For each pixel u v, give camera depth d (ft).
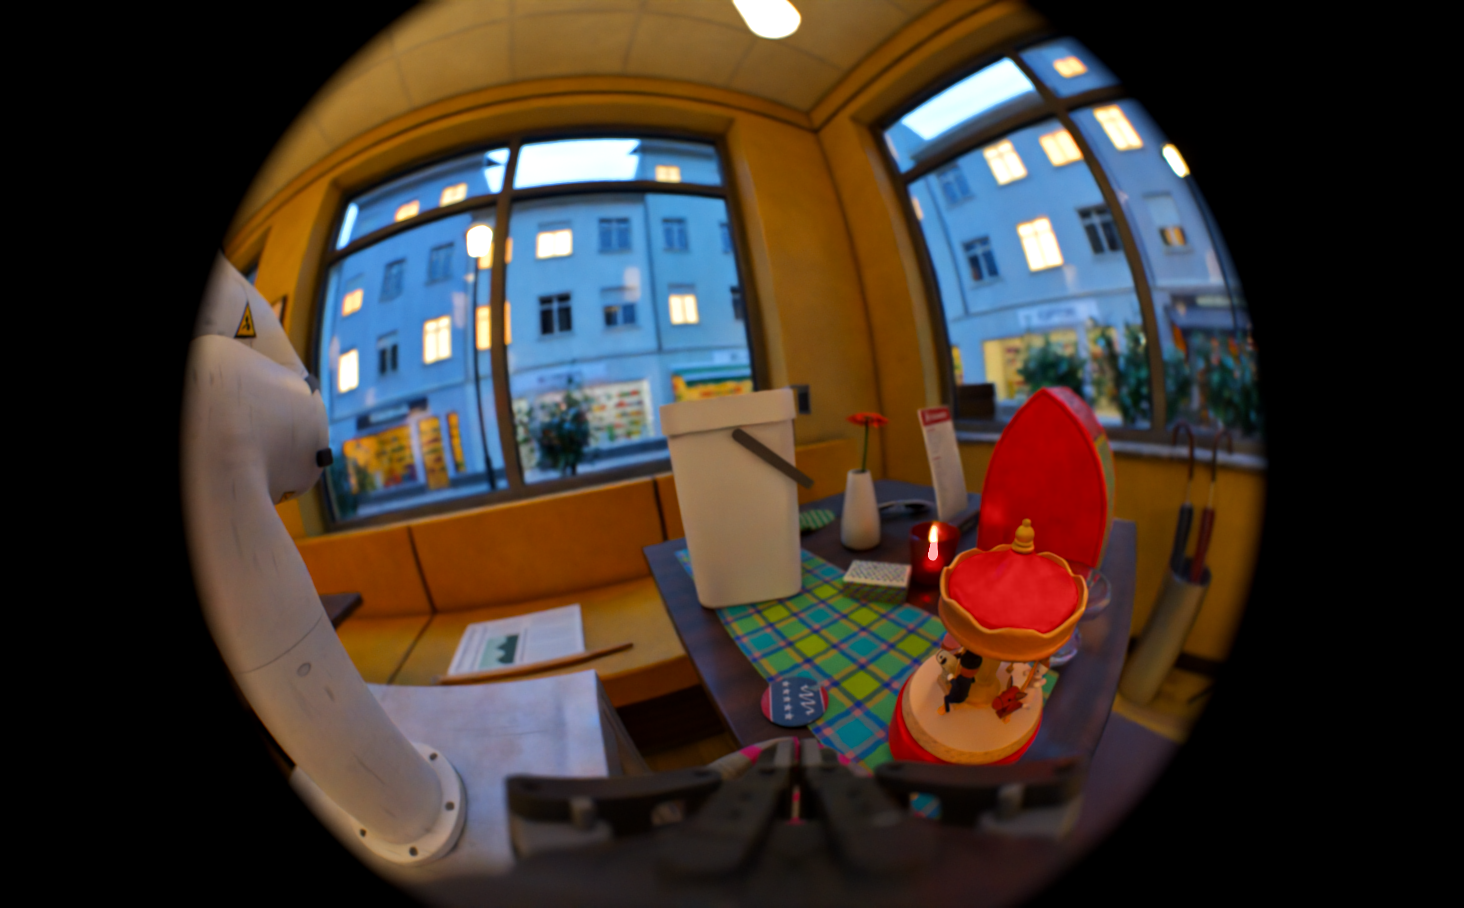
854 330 4.894
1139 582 1.247
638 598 2.996
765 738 0.602
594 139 3.700
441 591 2.543
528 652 2.056
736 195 4.441
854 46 2.091
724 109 3.627
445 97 1.534
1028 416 0.873
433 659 1.727
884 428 5.245
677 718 2.218
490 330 3.318
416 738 0.361
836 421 4.846
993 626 0.305
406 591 2.339
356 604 1.079
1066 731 0.247
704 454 1.136
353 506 6.468
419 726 0.407
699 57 2.645
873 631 0.931
